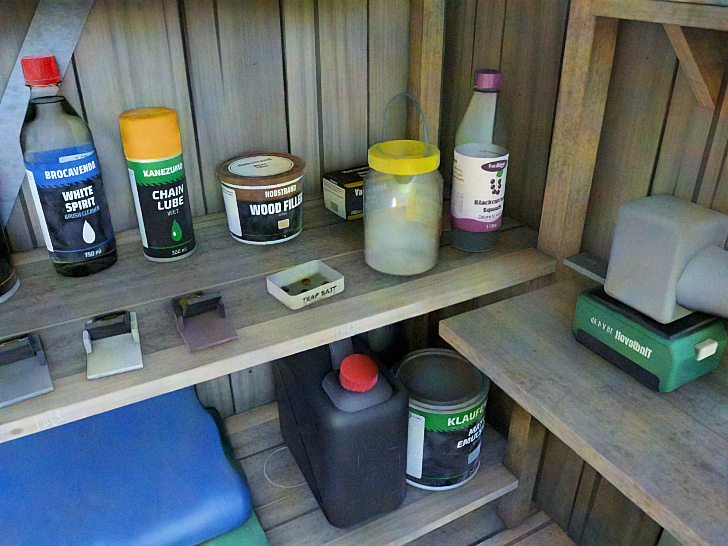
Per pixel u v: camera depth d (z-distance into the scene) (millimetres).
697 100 574
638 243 484
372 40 868
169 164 670
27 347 495
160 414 815
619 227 497
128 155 661
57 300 636
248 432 990
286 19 794
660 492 402
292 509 850
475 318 602
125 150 662
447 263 710
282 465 925
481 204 702
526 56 777
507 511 947
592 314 540
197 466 735
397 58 901
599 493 845
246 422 1012
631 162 672
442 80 1003
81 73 701
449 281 671
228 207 751
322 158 910
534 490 987
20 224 739
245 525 720
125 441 767
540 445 885
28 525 640
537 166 807
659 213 469
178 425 799
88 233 661
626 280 503
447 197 905
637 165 665
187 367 531
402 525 825
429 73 887
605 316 526
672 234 453
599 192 723
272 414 1030
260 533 723
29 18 652
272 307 622
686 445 441
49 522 645
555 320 598
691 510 388
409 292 649
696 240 450
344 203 816
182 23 734
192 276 684
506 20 793
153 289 657
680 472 417
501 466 921
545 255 729
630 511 797
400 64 907
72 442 759
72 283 670
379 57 885
